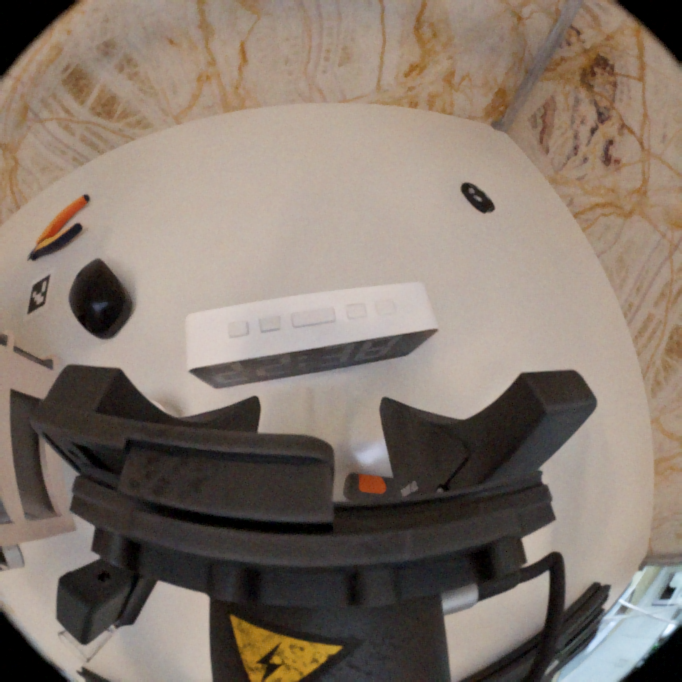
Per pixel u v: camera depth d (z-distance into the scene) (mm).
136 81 191
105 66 125
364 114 367
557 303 296
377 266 265
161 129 303
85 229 231
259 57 248
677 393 217
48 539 112
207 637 128
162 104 259
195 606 140
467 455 66
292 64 278
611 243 321
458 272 279
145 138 296
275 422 207
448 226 300
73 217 233
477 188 320
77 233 216
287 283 245
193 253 241
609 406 265
